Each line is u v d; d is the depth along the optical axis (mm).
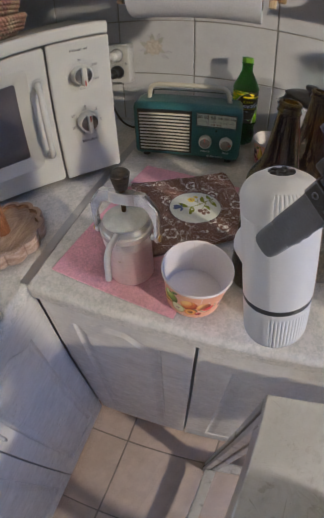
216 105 608
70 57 467
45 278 475
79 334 610
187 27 636
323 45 551
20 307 459
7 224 516
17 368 517
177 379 610
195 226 529
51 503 709
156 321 421
